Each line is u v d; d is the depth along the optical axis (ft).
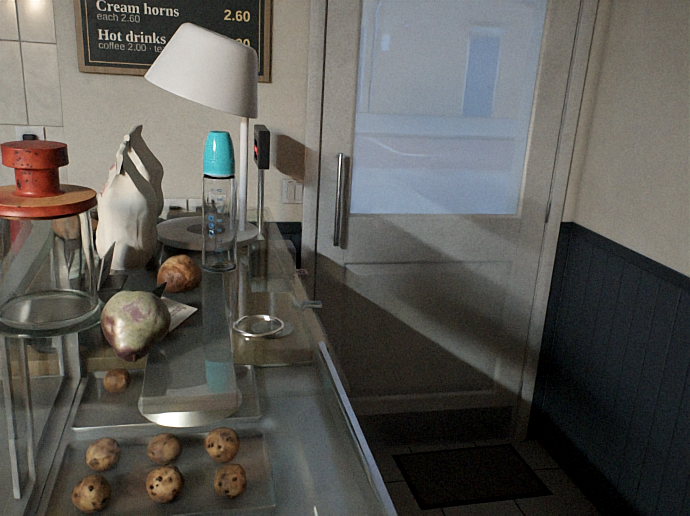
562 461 9.169
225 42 3.537
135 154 3.975
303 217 7.992
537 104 8.247
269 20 7.204
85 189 2.783
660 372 7.264
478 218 8.559
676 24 6.986
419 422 9.337
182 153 7.504
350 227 8.217
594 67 8.244
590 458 8.565
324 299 8.444
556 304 9.210
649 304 7.419
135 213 3.368
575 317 8.841
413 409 9.254
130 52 7.010
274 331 2.766
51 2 6.780
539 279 8.996
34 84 6.975
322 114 7.739
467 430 9.556
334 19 7.414
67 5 6.817
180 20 7.017
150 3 6.909
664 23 7.159
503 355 9.293
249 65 3.652
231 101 3.585
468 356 9.191
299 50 7.429
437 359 9.099
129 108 7.240
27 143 2.606
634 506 7.748
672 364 7.087
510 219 8.658
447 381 9.245
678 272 6.951
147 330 2.447
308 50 7.450
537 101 8.236
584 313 8.640
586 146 8.552
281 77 7.477
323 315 8.510
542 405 9.707
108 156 7.347
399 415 9.229
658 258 7.265
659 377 7.280
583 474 8.684
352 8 7.419
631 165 7.689
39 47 6.880
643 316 7.519
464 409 9.432
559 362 9.242
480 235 8.637
